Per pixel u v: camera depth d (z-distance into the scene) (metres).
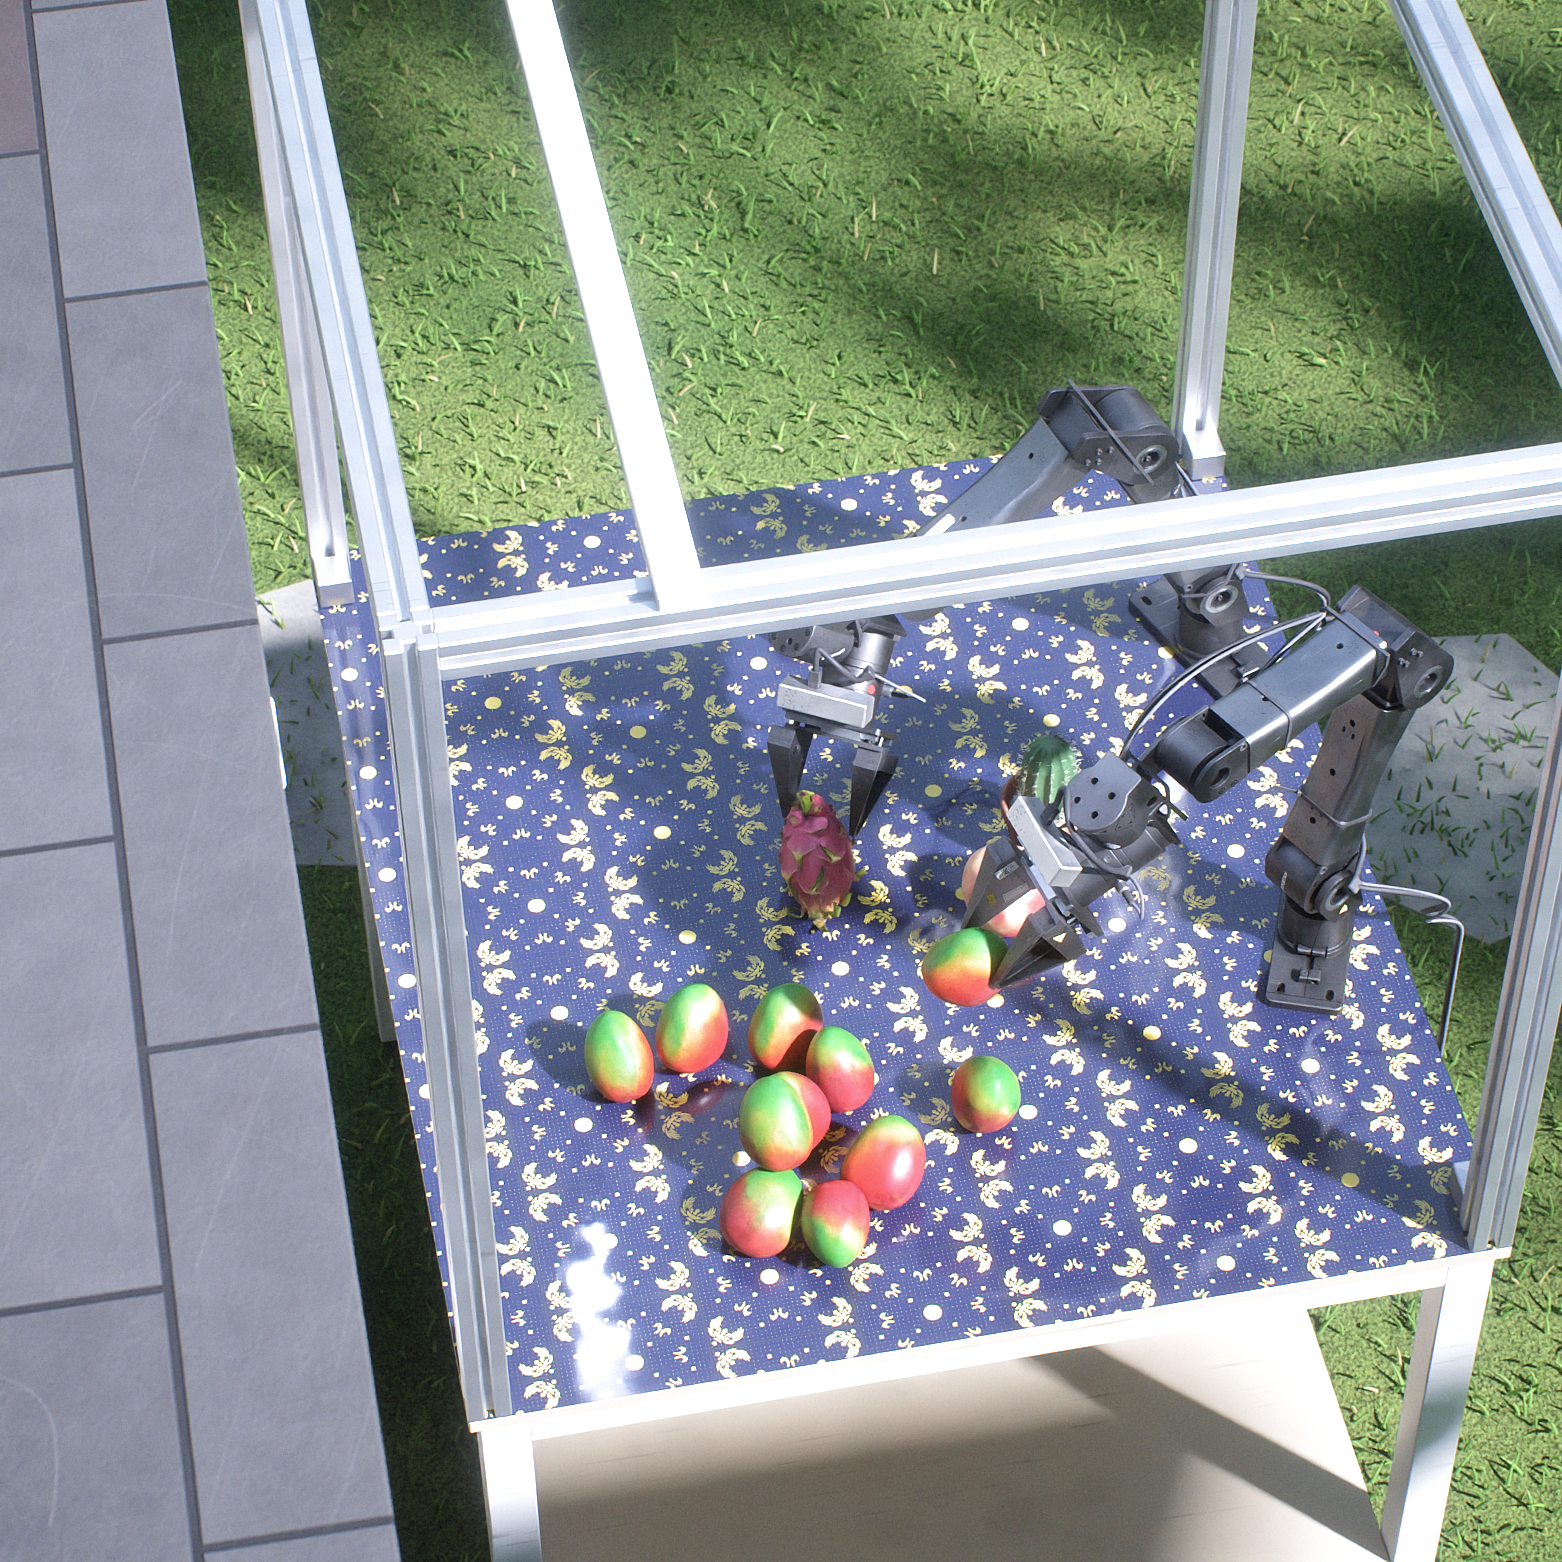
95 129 2.721
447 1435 5.022
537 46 3.711
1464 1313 4.296
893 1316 4.157
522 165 6.397
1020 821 4.032
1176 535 3.366
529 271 6.254
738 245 6.286
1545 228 3.584
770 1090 4.156
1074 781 3.997
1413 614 5.823
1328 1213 4.230
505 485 5.969
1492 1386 5.056
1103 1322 4.165
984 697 4.654
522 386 6.106
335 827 5.596
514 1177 4.262
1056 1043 4.362
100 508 2.464
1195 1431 4.748
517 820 4.549
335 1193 2.102
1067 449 4.343
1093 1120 4.301
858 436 6.040
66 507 2.466
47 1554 1.956
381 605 3.325
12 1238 2.087
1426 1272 4.228
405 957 4.435
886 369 6.123
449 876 3.498
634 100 6.487
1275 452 6.016
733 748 4.611
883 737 4.414
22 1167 2.118
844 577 3.340
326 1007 5.415
